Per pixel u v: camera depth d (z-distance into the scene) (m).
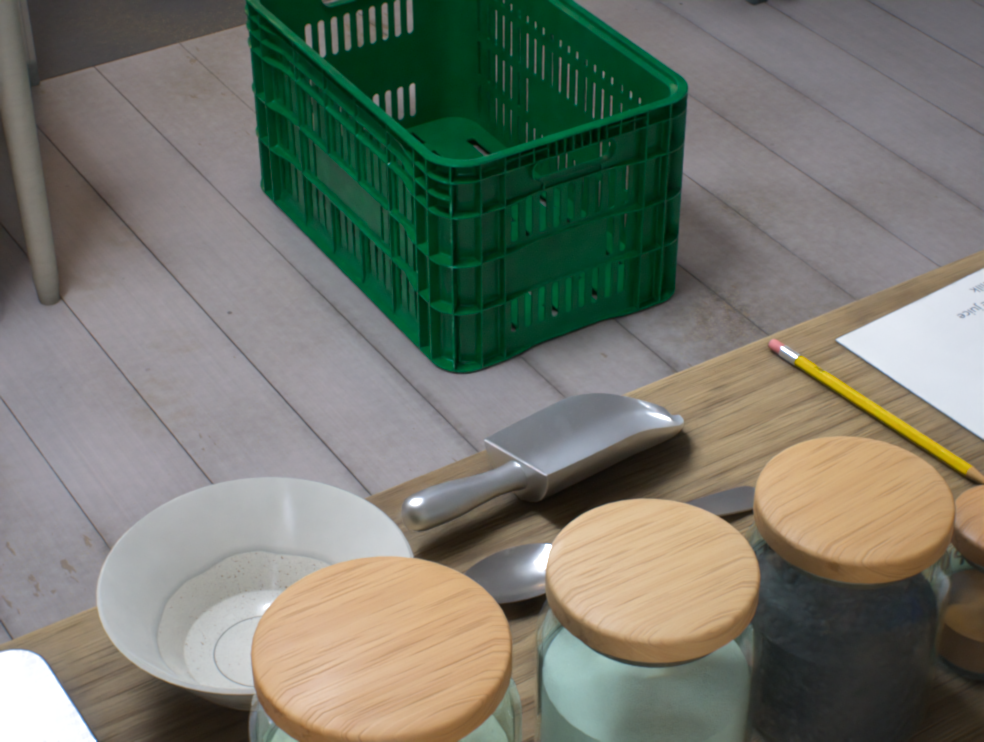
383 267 2.532
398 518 1.113
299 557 1.036
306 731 0.761
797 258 2.646
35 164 2.435
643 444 1.130
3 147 2.878
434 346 2.449
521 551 1.079
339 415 2.382
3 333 2.515
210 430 2.360
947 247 2.666
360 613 0.805
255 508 1.037
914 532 0.902
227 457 2.320
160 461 2.314
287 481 1.037
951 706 0.999
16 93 2.366
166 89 3.013
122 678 1.016
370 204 2.500
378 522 1.015
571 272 2.457
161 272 2.623
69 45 3.125
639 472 1.144
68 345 2.495
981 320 1.260
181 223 2.717
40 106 2.972
